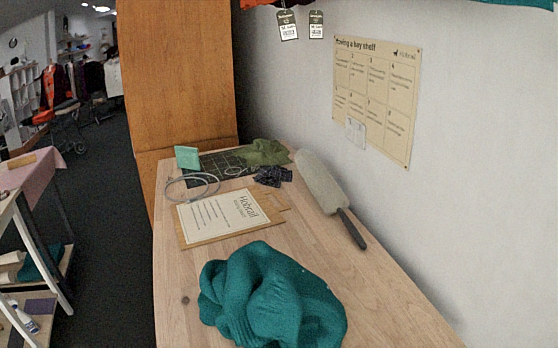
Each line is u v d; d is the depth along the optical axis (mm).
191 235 849
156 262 755
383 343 542
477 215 521
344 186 1080
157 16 1269
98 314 1551
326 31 963
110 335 1431
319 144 1222
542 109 333
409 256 769
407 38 608
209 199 1014
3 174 1288
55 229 2277
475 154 504
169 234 860
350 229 836
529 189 389
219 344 552
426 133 633
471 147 511
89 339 1373
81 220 2419
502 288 461
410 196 732
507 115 409
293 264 602
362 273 721
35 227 1315
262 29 1667
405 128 696
